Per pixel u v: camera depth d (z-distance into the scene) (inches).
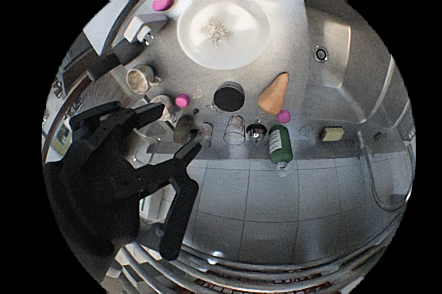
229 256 10.61
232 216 14.05
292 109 11.65
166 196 18.69
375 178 6.37
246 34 5.28
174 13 3.25
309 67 12.33
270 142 14.59
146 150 29.25
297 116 12.38
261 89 10.35
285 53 6.23
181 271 7.61
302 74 7.44
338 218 8.08
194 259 8.07
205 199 16.53
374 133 7.65
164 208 17.39
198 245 12.43
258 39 5.44
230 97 10.33
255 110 13.16
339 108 11.05
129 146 36.88
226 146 19.90
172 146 24.55
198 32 5.26
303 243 8.63
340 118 10.36
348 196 8.85
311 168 13.92
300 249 8.26
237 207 14.59
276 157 12.63
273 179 15.20
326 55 8.60
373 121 6.86
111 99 48.70
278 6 2.38
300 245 8.64
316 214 10.20
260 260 9.21
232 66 7.93
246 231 12.32
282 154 12.12
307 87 15.04
